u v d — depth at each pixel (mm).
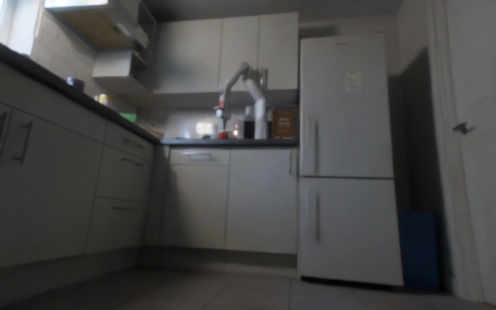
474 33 1643
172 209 2000
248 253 1904
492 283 1486
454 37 1834
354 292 1554
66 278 1417
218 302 1228
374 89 1876
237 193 1945
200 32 2601
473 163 1627
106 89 2468
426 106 2038
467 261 1606
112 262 1754
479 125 1572
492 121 1476
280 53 2411
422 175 2085
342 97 1901
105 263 1691
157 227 1970
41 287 1287
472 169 1626
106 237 1592
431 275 1755
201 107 2788
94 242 1501
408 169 2331
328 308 1232
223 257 1926
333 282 1778
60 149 1284
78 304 1152
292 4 2587
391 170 1742
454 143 1743
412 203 2255
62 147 1294
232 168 1993
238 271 1889
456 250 1644
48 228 1231
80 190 1399
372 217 1699
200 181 2012
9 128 1069
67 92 1283
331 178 1798
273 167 1943
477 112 1590
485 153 1524
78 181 1386
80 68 2182
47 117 1221
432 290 1741
